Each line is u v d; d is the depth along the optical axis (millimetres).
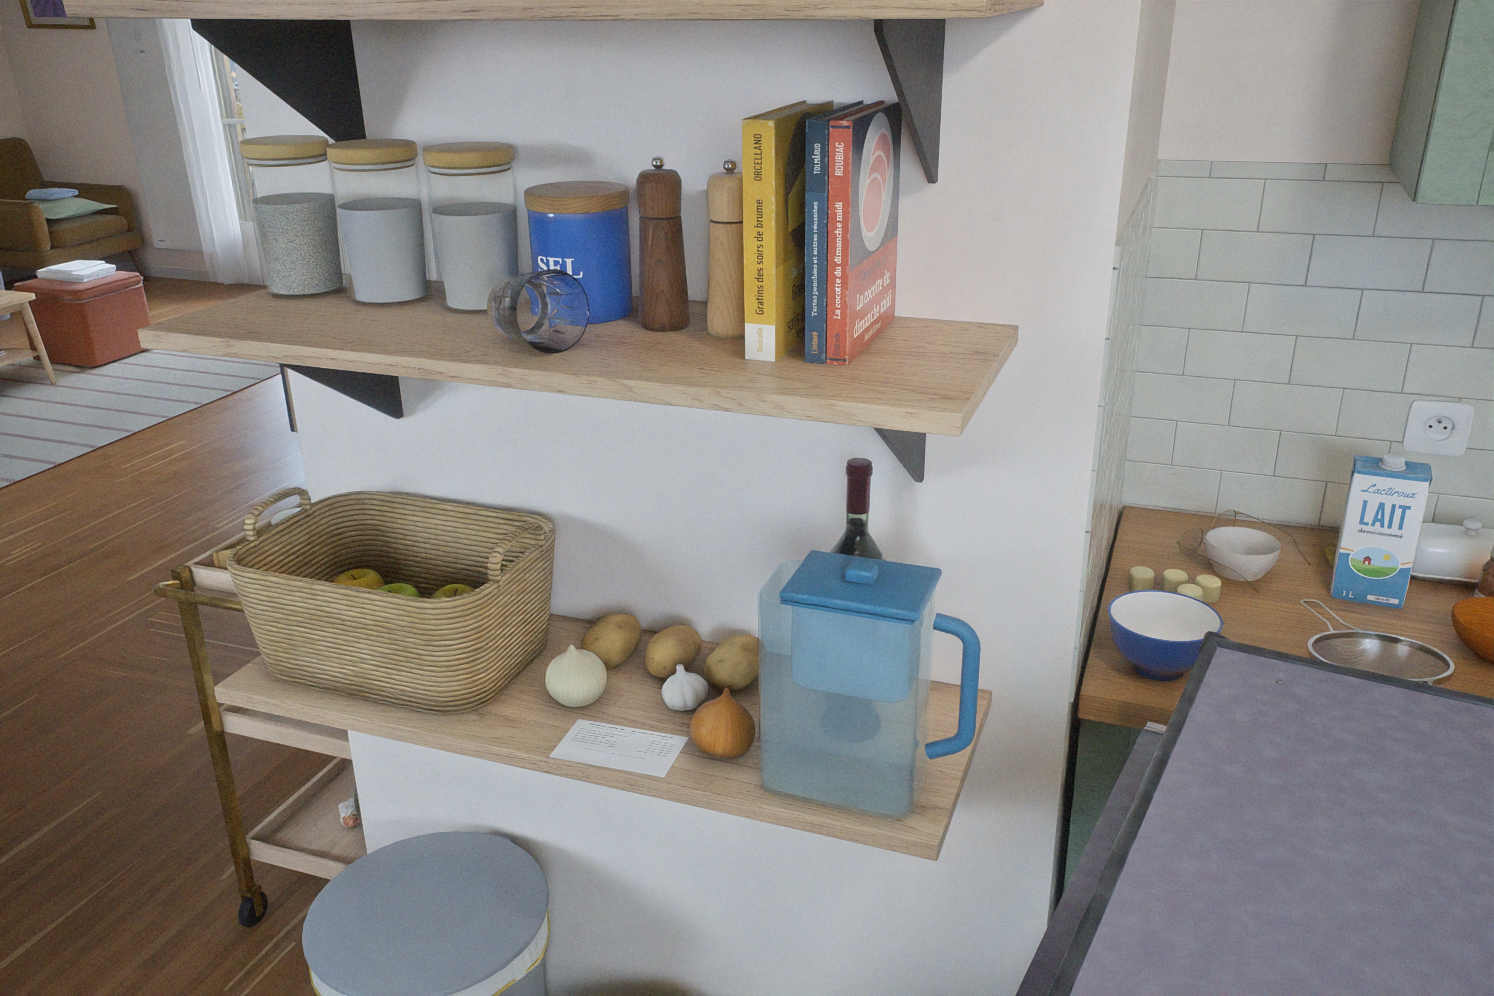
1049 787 1539
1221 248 1840
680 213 1306
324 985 1639
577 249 1332
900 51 1098
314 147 1449
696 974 1881
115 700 3226
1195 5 1741
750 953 1825
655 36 1362
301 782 2879
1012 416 1378
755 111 1353
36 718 3156
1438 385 1806
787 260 1220
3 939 2434
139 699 3228
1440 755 1121
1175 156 1821
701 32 1342
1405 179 1537
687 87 1370
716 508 1560
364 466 1741
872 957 1744
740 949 1829
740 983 1855
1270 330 1858
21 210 6964
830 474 1485
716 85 1358
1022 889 1611
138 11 1218
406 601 1406
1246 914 937
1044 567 1432
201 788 2867
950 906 1662
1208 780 1091
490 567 1438
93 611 3684
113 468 4765
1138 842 1015
